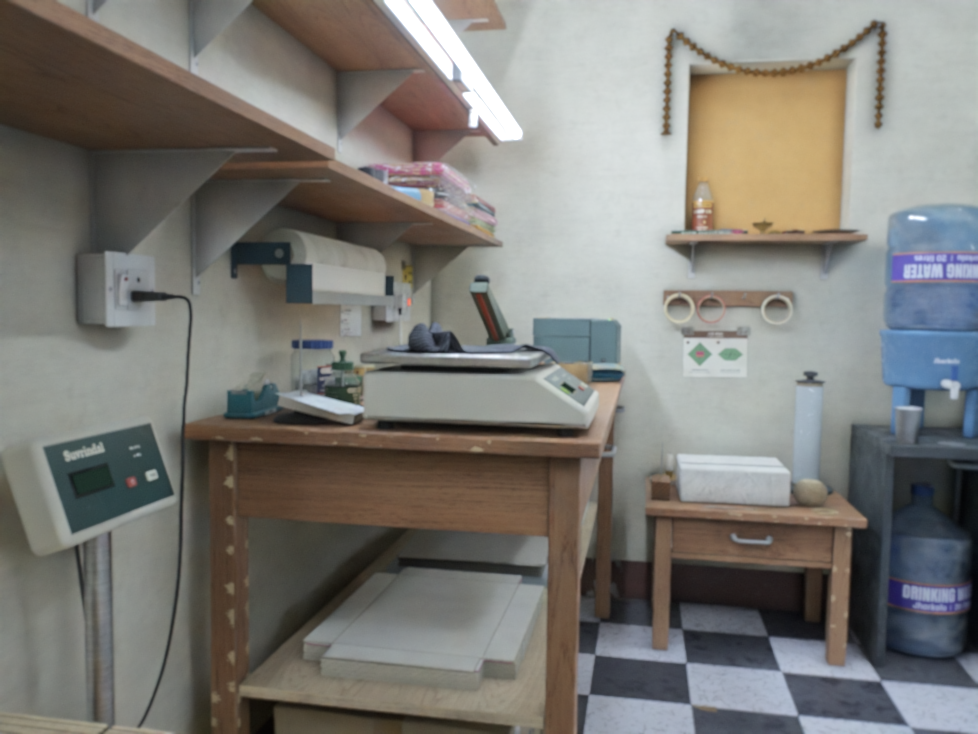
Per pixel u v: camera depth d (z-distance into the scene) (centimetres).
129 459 102.4
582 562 200.0
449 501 124.2
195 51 133.4
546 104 274.4
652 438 275.3
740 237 250.5
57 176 103.9
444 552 189.7
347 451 126.7
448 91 192.2
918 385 233.6
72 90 78.9
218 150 106.7
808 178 272.1
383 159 230.9
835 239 245.6
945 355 229.5
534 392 118.7
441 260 261.0
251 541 158.7
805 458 252.9
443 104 224.8
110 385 115.4
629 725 194.2
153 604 127.1
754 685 216.1
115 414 116.6
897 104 254.6
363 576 187.0
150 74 73.1
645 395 274.8
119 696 119.4
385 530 242.4
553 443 116.8
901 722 197.6
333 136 193.9
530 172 276.9
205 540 141.8
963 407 257.0
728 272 267.3
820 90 269.6
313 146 107.0
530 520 122.1
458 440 119.4
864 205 258.3
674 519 234.2
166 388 128.9
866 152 257.2
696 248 268.6
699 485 237.3
